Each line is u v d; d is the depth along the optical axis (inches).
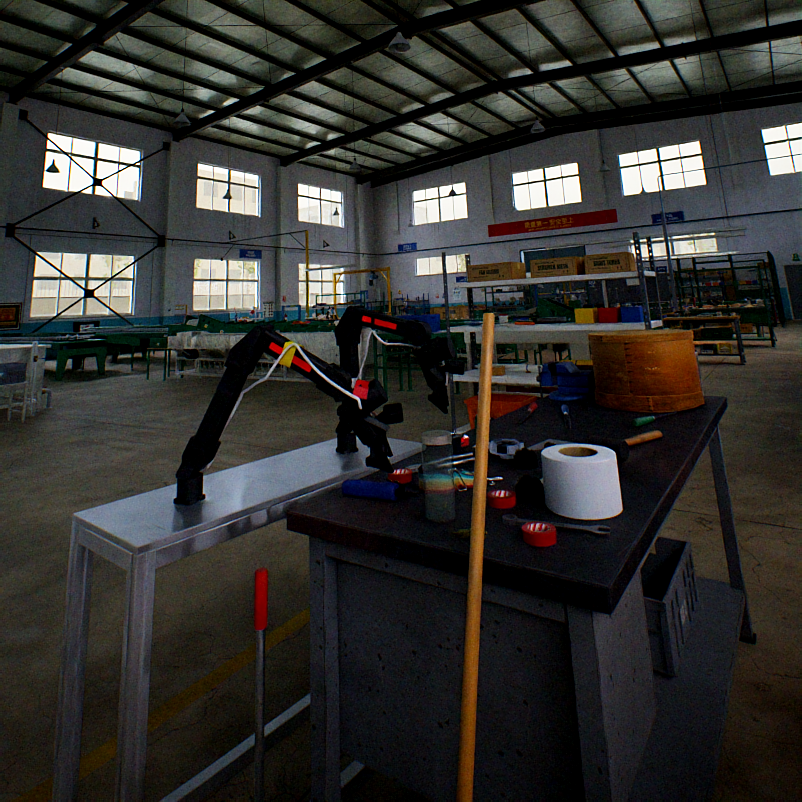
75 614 49.55
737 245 890.24
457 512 46.34
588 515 43.56
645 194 932.66
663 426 72.48
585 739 33.99
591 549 38.48
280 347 55.29
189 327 465.19
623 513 44.50
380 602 45.43
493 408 194.16
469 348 272.11
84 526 50.05
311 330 489.17
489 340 43.83
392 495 49.45
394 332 69.53
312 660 46.01
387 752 43.09
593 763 33.56
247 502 52.82
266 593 43.35
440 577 40.92
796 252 845.02
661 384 81.68
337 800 44.13
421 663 42.64
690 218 935.04
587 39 709.47
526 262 1102.60
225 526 49.59
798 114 870.96
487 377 42.60
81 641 49.54
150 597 43.90
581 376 94.09
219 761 57.63
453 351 67.78
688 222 935.82
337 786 44.35
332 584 47.29
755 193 887.28
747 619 82.43
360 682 45.33
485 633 40.25
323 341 351.56
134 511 51.78
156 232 850.84
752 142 900.64
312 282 1124.60
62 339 488.84
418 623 43.28
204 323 474.27
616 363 85.20
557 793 36.08
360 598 46.54
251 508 51.69
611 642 42.38
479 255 1147.34
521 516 44.85
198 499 53.77
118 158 831.96
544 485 47.06
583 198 1043.48
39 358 309.76
